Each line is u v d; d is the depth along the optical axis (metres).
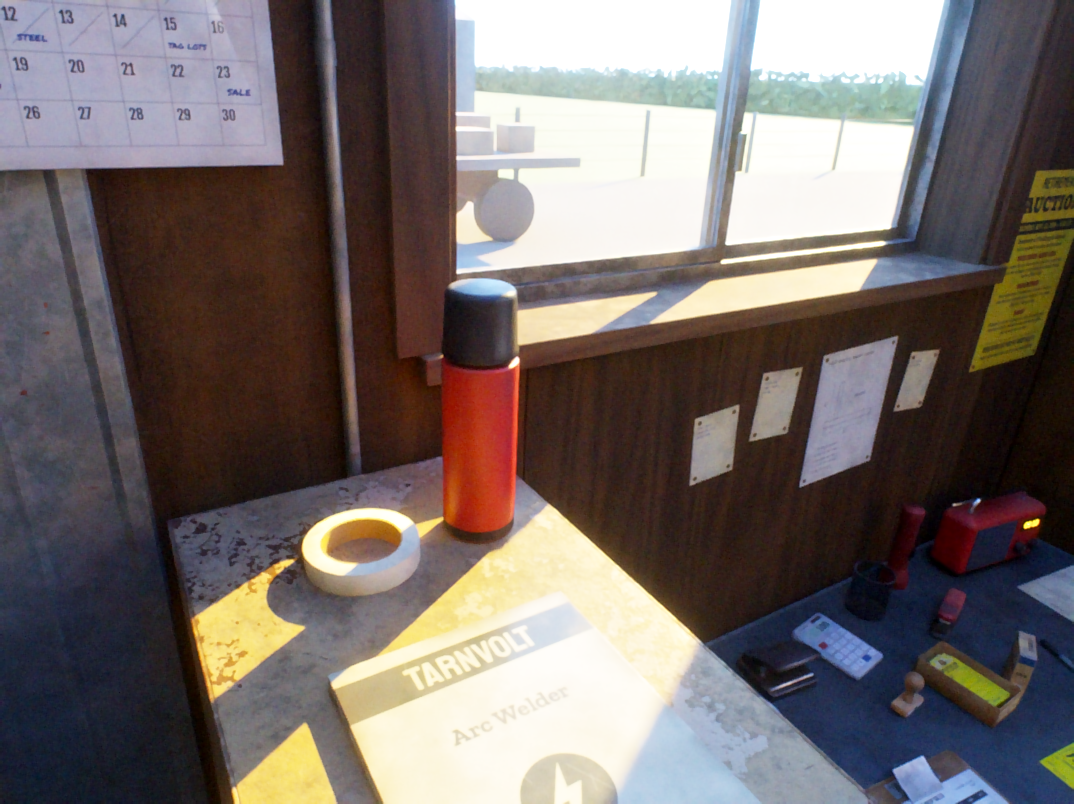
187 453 0.788
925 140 1.518
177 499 0.801
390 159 0.771
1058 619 1.557
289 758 0.512
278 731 0.532
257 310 0.771
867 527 1.645
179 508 0.806
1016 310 1.632
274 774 0.500
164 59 0.639
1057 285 1.694
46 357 0.686
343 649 0.610
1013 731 1.276
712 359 1.170
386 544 0.748
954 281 1.402
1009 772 1.198
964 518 1.629
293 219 0.757
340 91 0.735
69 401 0.709
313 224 0.769
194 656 0.760
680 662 0.612
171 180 0.686
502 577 0.707
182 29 0.638
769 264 1.364
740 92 1.189
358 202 0.785
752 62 1.180
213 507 0.826
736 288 1.231
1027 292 1.628
